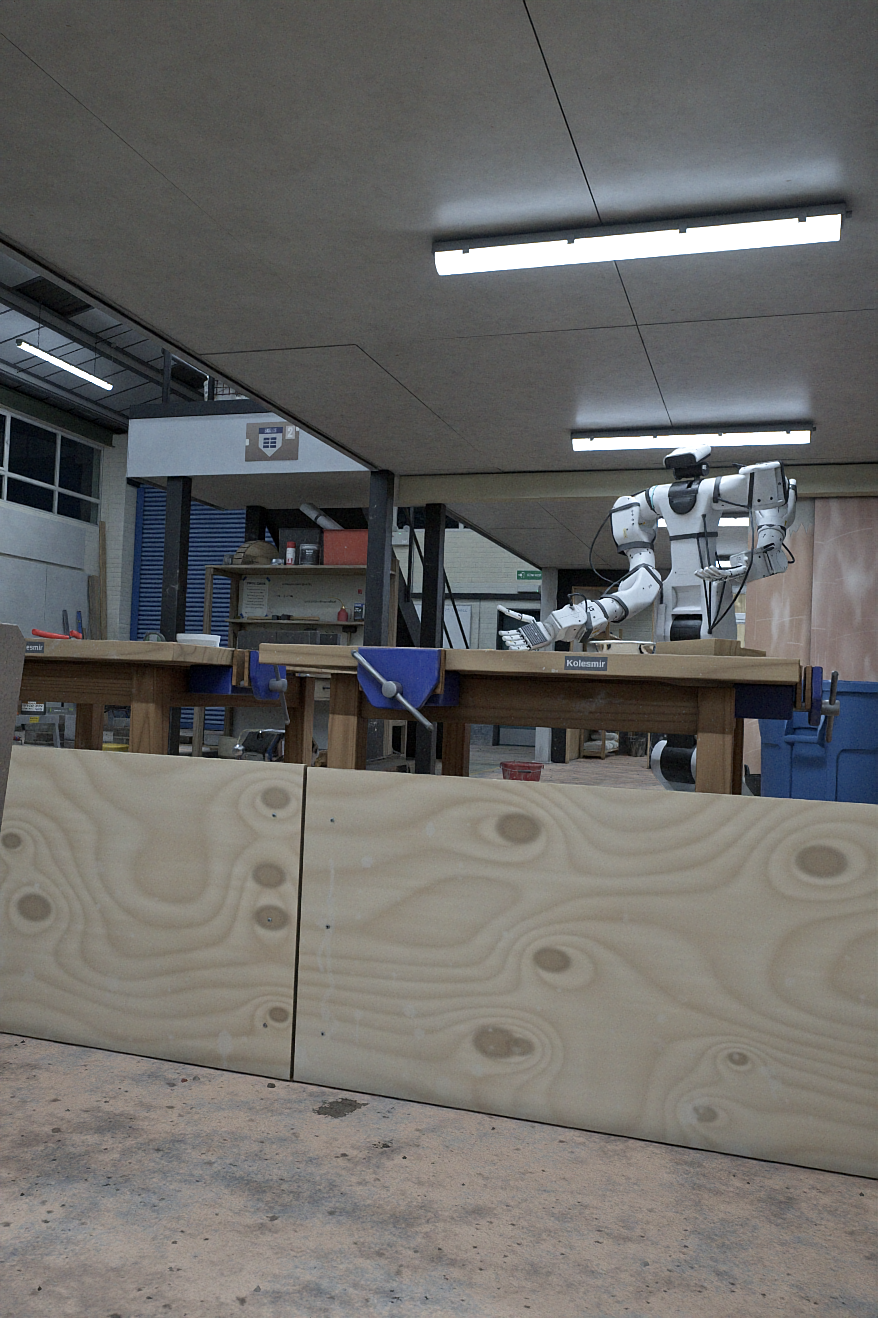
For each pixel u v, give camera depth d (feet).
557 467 22.136
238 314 13.780
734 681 6.892
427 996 6.219
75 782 7.021
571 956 5.967
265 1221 4.776
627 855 5.893
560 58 7.976
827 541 21.200
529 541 32.818
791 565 21.550
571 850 5.991
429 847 6.251
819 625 21.185
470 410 17.924
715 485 10.740
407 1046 6.245
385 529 22.879
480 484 22.952
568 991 5.965
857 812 5.535
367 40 7.842
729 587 11.020
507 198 10.243
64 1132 5.623
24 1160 5.279
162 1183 5.097
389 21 7.609
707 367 15.134
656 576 11.224
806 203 10.094
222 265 12.185
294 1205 4.934
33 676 8.852
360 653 7.073
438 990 6.200
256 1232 4.677
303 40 7.874
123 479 55.522
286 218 10.870
